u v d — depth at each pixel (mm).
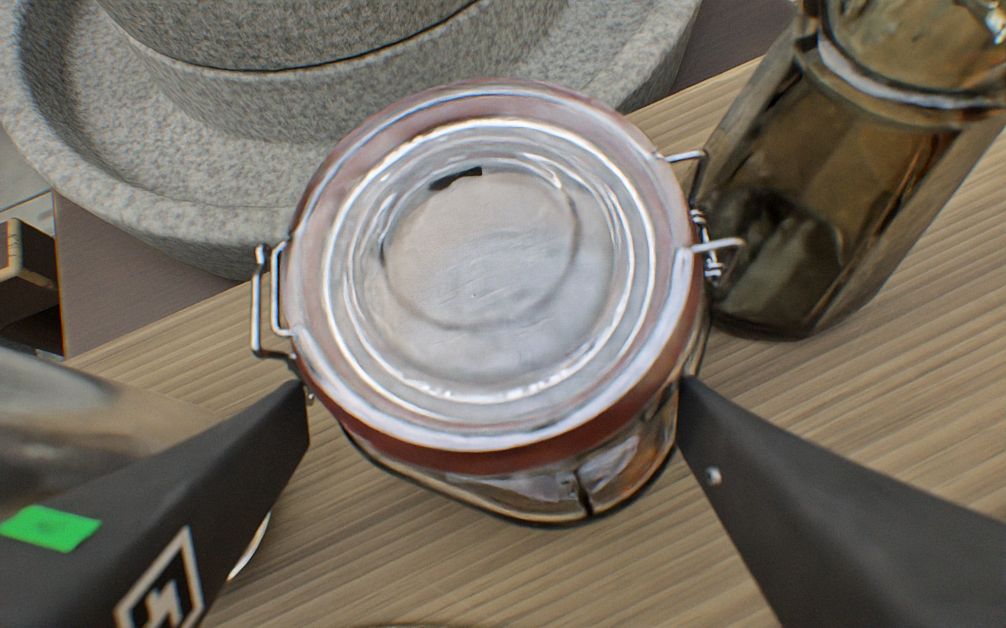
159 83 322
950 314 175
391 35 261
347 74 271
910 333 174
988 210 187
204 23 245
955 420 163
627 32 320
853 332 176
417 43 269
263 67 267
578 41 322
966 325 173
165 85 316
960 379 167
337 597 164
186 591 75
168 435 132
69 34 377
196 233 257
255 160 316
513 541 164
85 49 375
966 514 68
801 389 171
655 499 164
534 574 160
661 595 154
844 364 173
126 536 66
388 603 162
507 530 166
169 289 335
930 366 169
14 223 588
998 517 152
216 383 197
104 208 270
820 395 170
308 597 165
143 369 203
